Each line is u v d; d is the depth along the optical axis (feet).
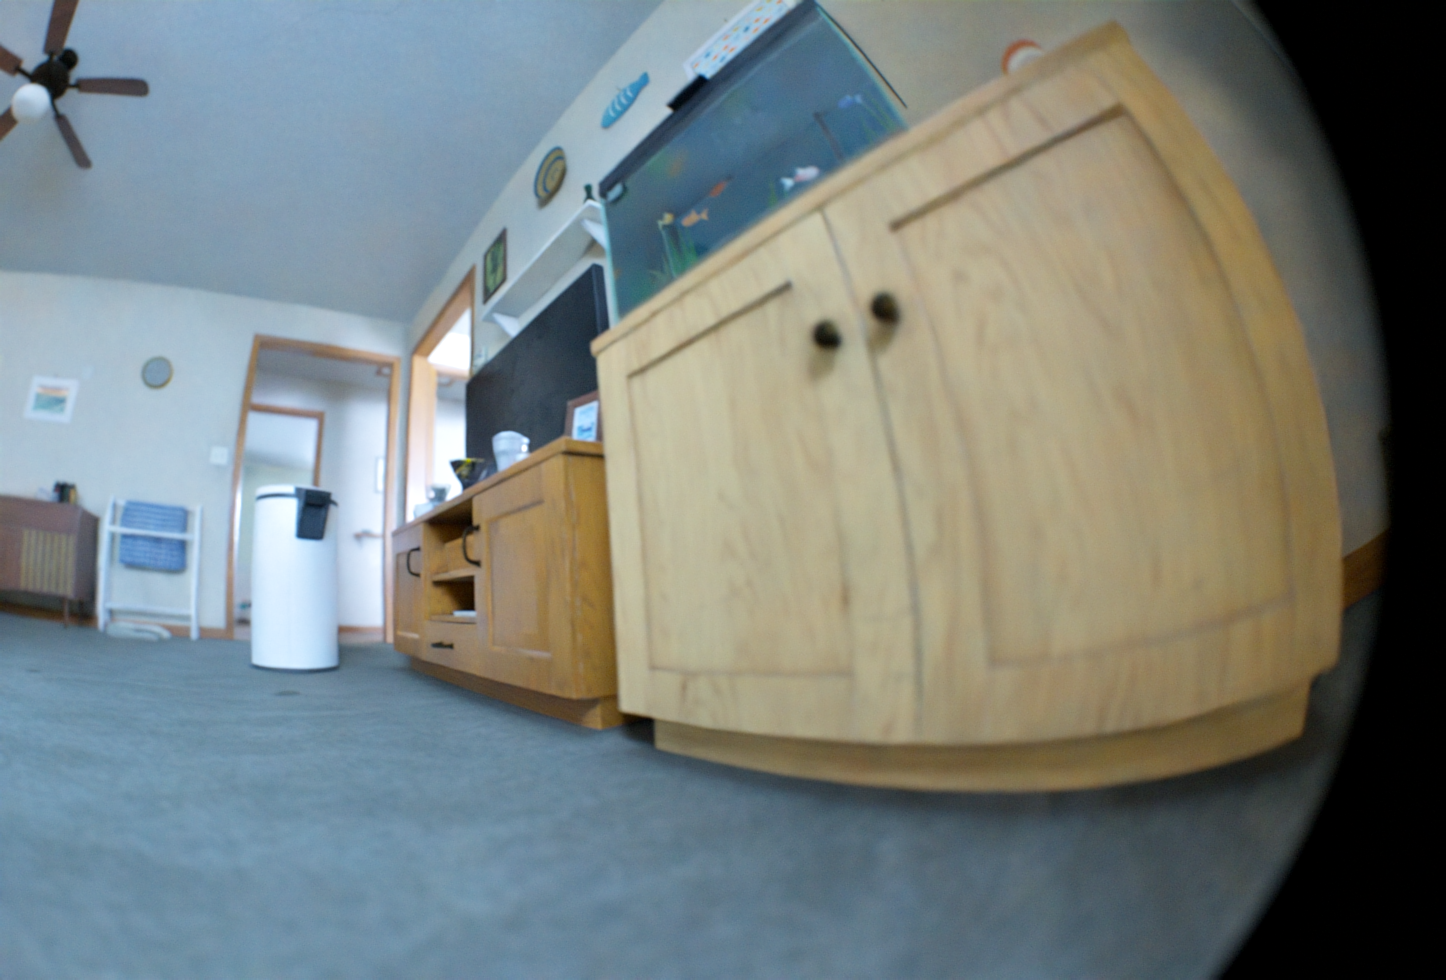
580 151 6.429
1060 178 0.895
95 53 3.704
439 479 17.201
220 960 0.568
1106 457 0.851
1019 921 0.444
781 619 1.781
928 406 1.350
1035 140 0.926
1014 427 1.114
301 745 2.416
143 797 1.265
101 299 8.697
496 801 1.802
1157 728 0.609
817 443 1.737
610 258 3.195
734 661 1.939
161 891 0.741
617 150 5.648
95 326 8.548
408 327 13.130
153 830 1.050
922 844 0.933
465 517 5.396
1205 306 0.525
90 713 2.085
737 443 2.067
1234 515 0.459
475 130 7.252
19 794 0.844
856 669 1.458
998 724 0.997
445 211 9.127
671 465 2.393
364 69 5.756
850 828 1.174
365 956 0.727
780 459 1.875
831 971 0.569
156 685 3.379
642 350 2.611
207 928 0.666
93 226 7.120
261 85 5.554
